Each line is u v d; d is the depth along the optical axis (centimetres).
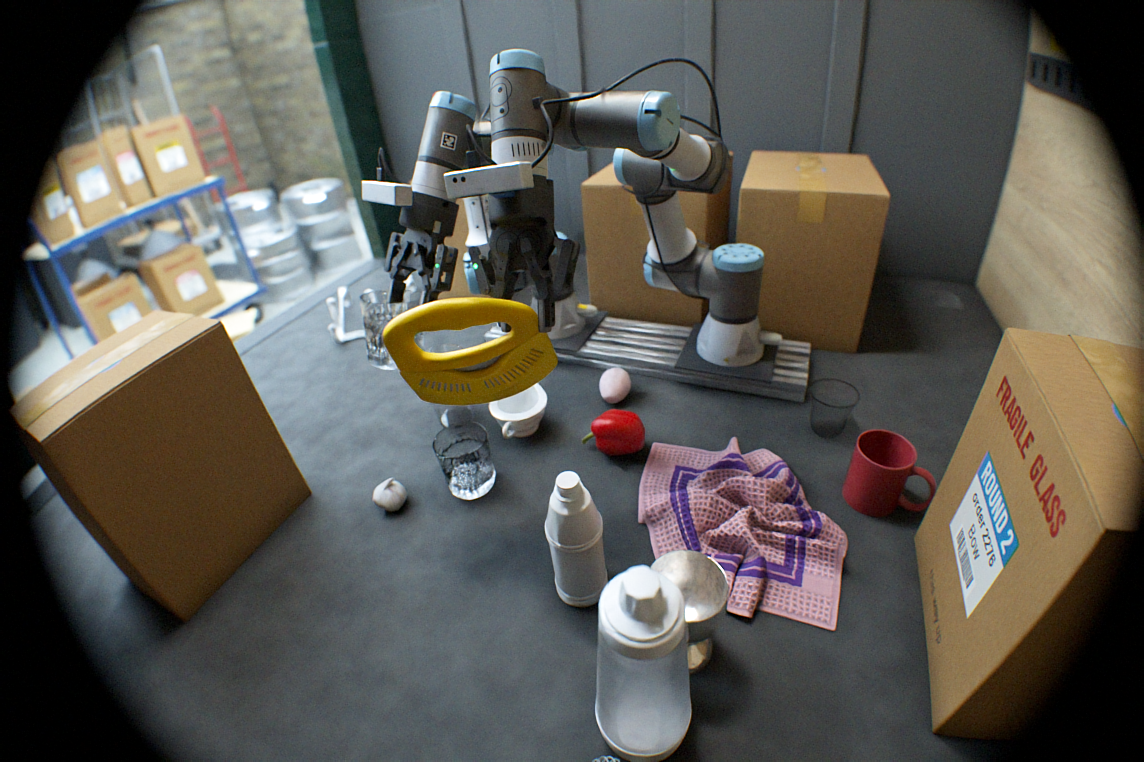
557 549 55.7
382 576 67.8
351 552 71.5
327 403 103.9
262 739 49.5
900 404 88.4
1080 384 38.0
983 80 99.8
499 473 82.8
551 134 51.4
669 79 125.5
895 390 91.8
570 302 107.8
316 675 56.1
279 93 461.0
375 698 53.8
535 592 64.3
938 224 120.7
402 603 64.1
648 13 118.3
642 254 107.6
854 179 93.7
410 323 55.2
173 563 60.0
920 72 104.3
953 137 108.9
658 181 75.9
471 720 51.4
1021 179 99.9
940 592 52.2
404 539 73.0
